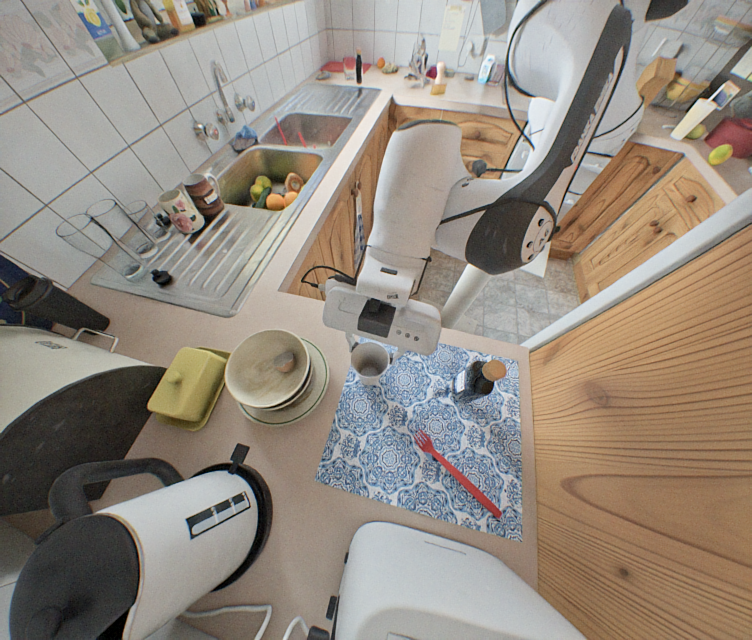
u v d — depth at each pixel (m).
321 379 0.431
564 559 0.285
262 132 0.975
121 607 0.150
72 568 0.156
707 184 0.926
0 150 0.401
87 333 0.492
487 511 0.353
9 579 0.249
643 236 1.205
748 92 0.908
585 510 0.277
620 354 0.283
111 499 0.358
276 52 1.041
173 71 0.663
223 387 0.441
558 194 0.205
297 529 0.345
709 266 0.206
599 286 1.457
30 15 0.375
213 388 0.430
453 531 0.343
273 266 0.597
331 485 0.371
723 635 0.135
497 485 0.369
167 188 0.749
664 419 0.219
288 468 0.384
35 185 0.464
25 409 0.260
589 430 0.302
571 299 1.637
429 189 0.215
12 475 0.247
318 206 0.716
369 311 0.266
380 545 0.261
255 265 0.601
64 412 0.290
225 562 0.255
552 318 1.560
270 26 0.961
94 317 0.482
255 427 0.414
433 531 0.343
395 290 0.233
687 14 0.933
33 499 0.270
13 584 0.246
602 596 0.227
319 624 0.294
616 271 1.350
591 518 0.266
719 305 0.193
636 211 1.274
